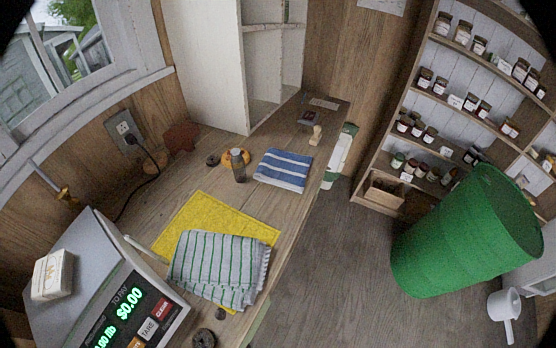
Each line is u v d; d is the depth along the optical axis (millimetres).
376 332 858
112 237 262
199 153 544
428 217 892
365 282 1082
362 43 840
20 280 161
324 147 569
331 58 1005
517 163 650
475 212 513
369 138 1310
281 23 468
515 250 327
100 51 5678
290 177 474
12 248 151
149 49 369
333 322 928
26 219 192
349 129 1257
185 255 319
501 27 295
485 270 469
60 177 275
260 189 455
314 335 882
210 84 492
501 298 658
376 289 1044
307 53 1048
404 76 745
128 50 331
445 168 1085
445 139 945
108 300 191
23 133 169
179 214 400
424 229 877
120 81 348
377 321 904
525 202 448
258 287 301
